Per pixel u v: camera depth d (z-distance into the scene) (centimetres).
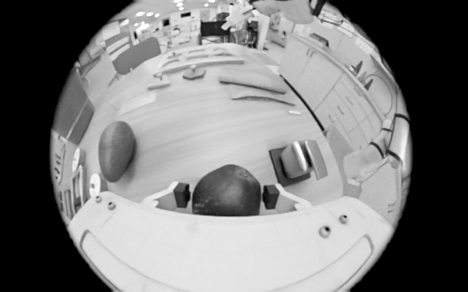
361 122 55.9
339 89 69.0
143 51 50.8
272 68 175.7
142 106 19.0
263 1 8.0
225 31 121.9
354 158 32.5
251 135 17.7
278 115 20.0
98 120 17.2
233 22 15.7
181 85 21.9
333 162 17.2
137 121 17.4
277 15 188.0
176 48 221.8
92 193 8.6
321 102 102.4
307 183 15.3
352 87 51.5
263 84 20.9
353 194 33.3
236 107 19.8
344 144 44.7
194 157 15.6
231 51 30.0
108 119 17.4
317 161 10.4
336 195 14.6
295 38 80.9
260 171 15.6
